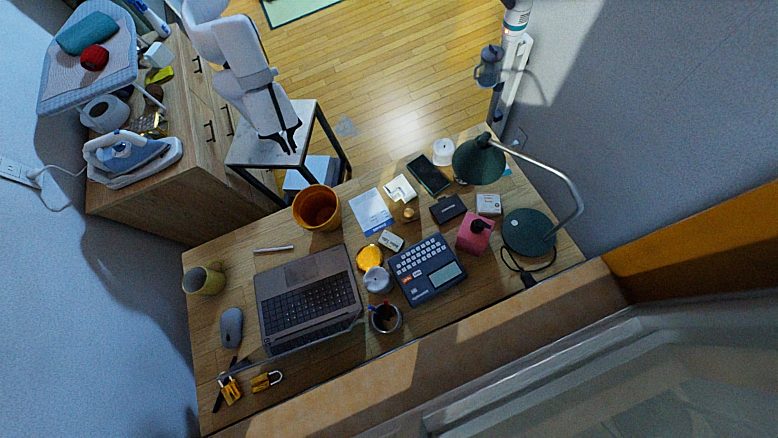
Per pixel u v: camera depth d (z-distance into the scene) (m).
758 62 0.577
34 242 0.869
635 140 0.899
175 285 1.305
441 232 0.917
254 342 0.863
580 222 1.331
